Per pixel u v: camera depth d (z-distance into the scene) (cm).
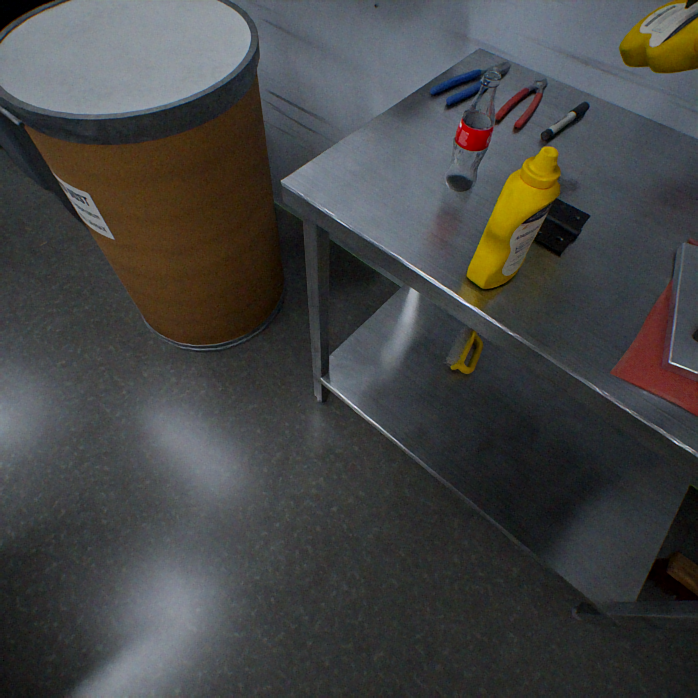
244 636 114.4
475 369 134.0
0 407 145.6
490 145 77.8
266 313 159.0
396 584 121.4
